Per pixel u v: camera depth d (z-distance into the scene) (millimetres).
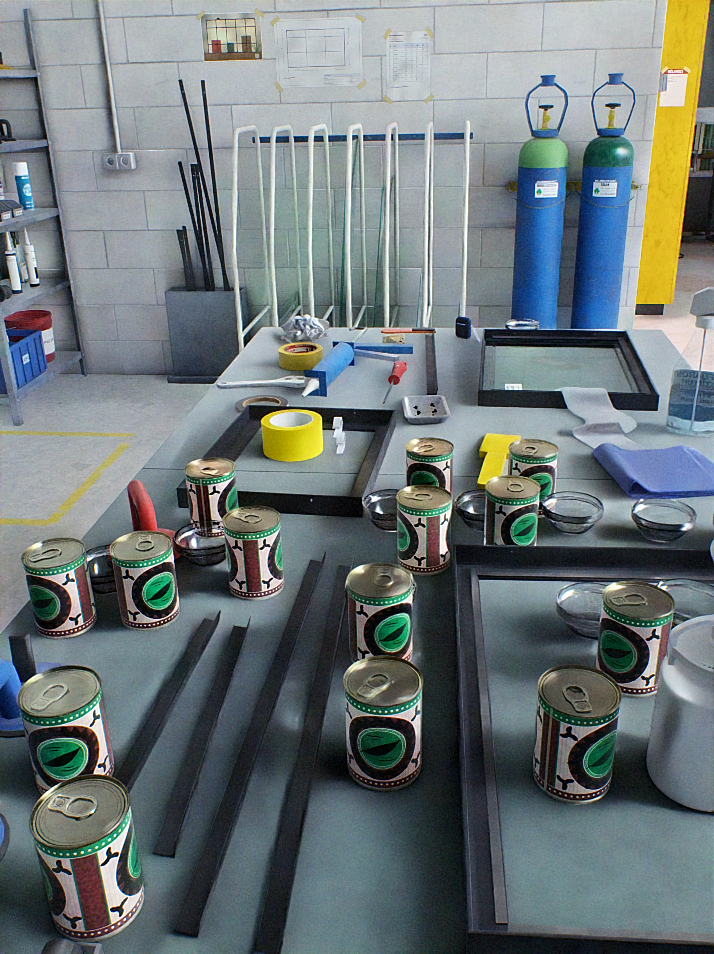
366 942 676
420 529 1152
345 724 909
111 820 665
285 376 2020
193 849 763
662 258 5747
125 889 681
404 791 820
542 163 3990
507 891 716
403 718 790
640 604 924
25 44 4284
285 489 1448
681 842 758
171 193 4499
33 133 4454
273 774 845
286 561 1226
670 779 793
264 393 1910
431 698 944
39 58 4304
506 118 4176
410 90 4173
